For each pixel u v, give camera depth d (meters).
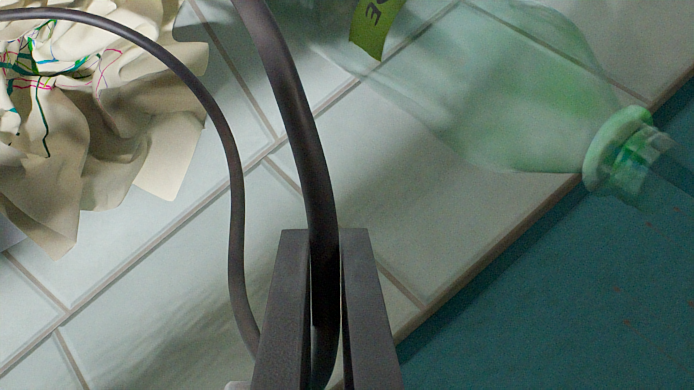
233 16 0.432
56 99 0.378
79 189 0.373
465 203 0.414
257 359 0.085
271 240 0.443
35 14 0.309
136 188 0.449
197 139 0.439
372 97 0.485
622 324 0.356
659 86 0.416
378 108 0.477
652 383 0.334
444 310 0.395
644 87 0.419
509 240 0.395
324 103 0.494
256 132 0.476
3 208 0.378
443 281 0.390
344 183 0.451
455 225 0.408
